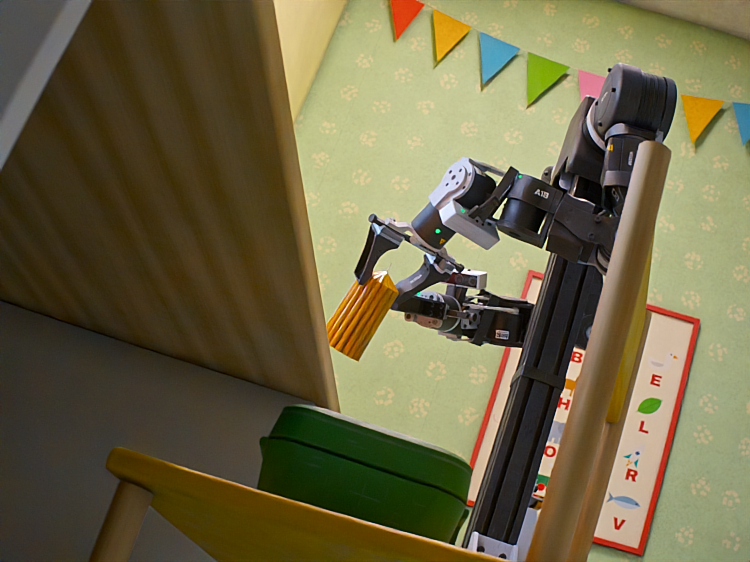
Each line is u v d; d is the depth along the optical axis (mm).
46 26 473
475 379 3299
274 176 864
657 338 3326
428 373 3310
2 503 1303
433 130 3640
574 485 673
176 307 1207
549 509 669
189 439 1332
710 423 3223
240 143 834
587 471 680
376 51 3771
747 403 3243
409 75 3729
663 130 1563
